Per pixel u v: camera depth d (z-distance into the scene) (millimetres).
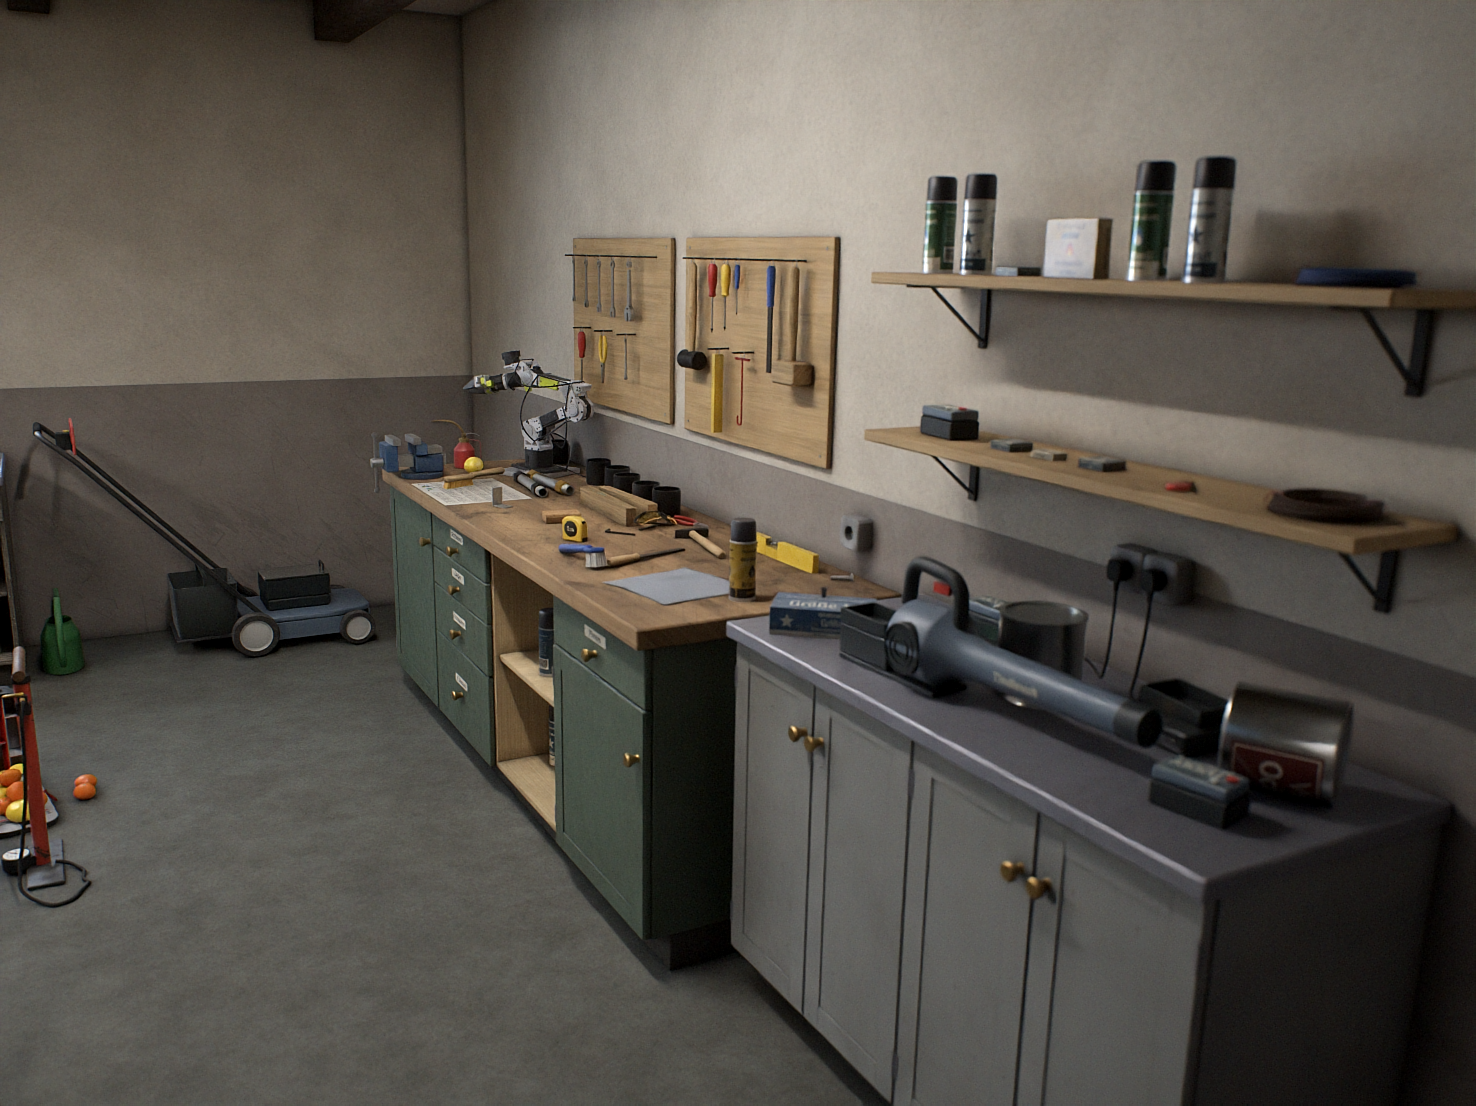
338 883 3381
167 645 5359
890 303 3008
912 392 2966
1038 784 1920
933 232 2564
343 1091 2548
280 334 5541
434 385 5924
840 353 3217
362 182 5571
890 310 3011
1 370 5053
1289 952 1773
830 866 2503
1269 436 2110
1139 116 2287
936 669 2255
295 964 2995
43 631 4971
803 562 3279
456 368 5960
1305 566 2073
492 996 2883
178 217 5245
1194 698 2152
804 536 3457
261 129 5326
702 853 2963
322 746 4307
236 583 5227
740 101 3535
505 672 3856
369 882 3390
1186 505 1978
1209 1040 1724
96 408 5248
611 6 4222
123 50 5019
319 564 5552
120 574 5432
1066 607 2326
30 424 5142
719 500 3880
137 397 5315
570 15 4535
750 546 2946
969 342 2766
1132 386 2364
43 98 4923
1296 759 1816
